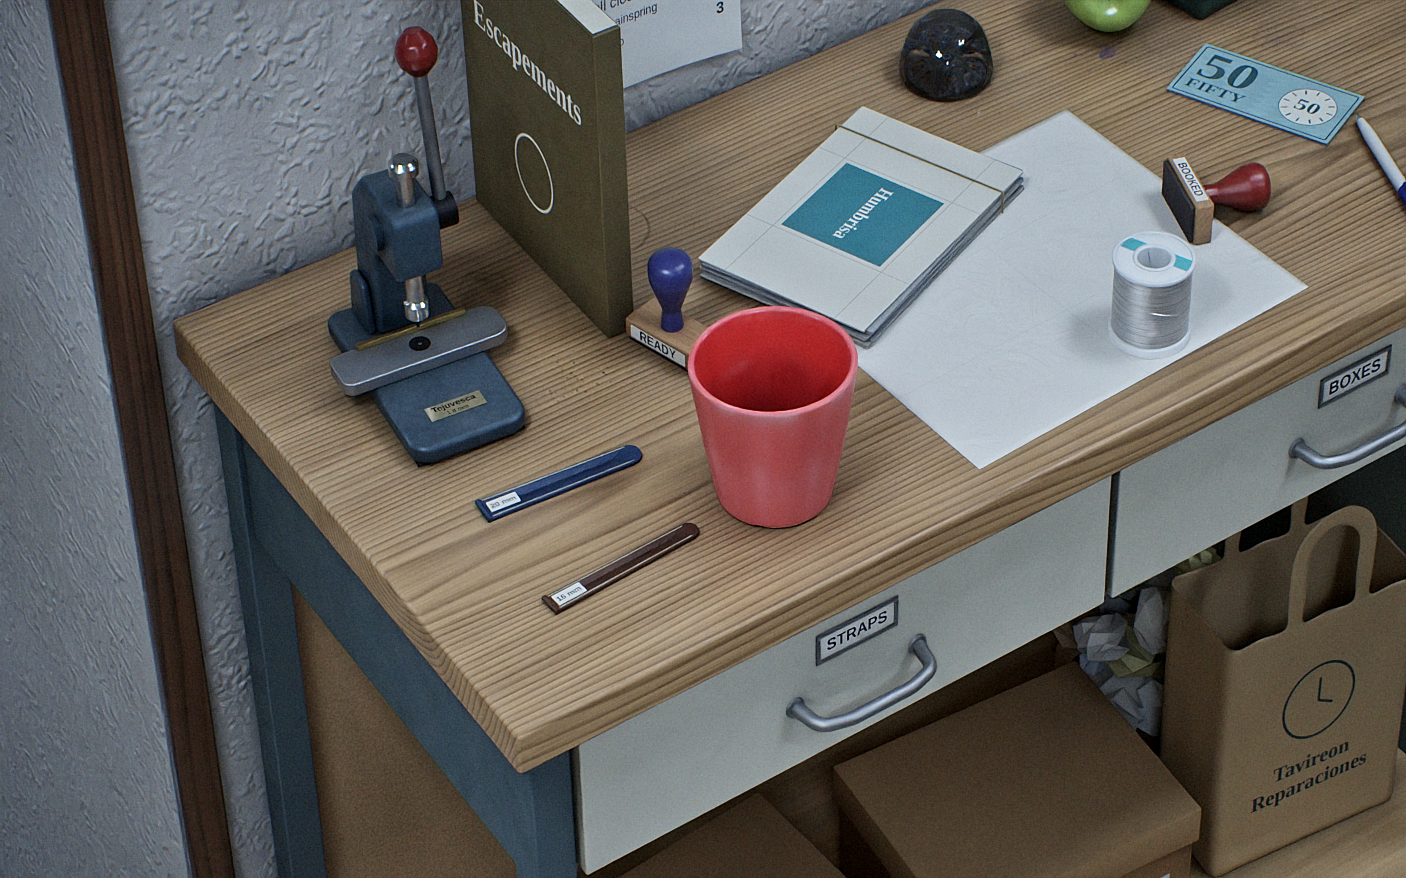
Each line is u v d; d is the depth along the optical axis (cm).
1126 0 253.7
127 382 233.6
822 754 294.0
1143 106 251.0
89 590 257.4
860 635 221.0
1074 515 228.3
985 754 277.8
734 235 236.9
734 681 215.8
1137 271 226.8
